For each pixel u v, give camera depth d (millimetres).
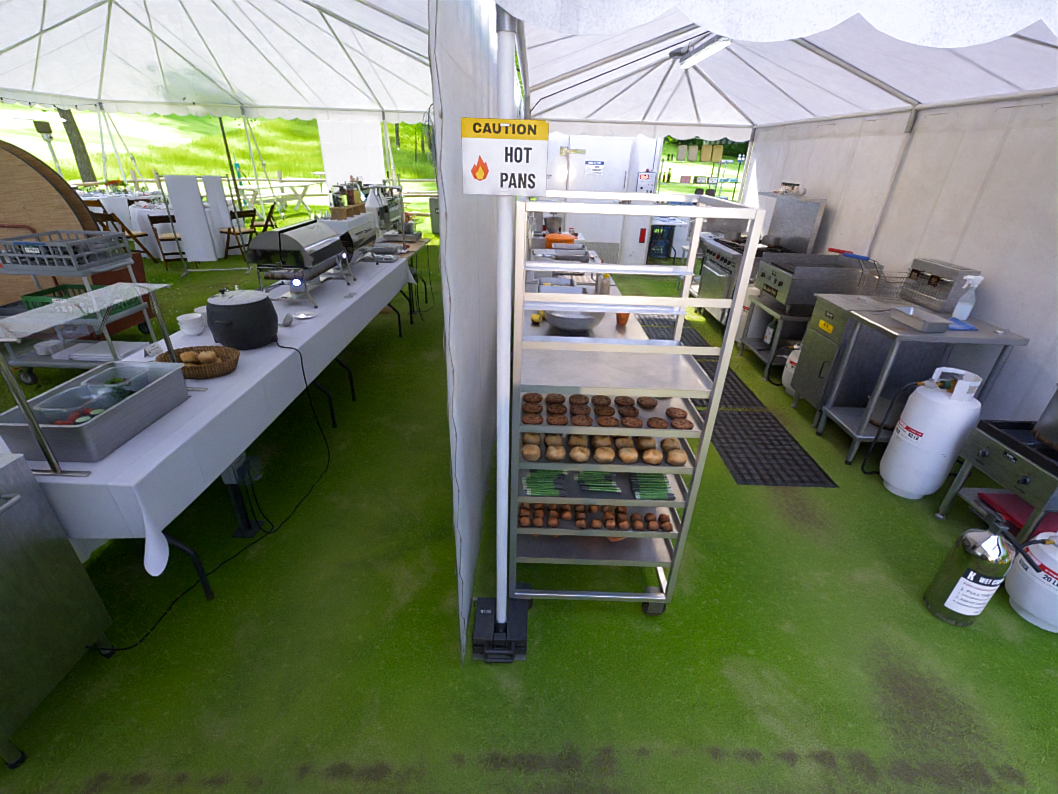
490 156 1111
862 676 1821
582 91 5497
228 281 6696
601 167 7608
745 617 2039
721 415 3628
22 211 3837
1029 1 965
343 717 1632
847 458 3086
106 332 3502
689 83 5334
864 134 4221
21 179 3730
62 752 1513
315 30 7643
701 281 5863
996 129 3017
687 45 4440
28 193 3776
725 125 6260
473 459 1928
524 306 1865
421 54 7270
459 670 1792
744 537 2473
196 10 7278
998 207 2986
